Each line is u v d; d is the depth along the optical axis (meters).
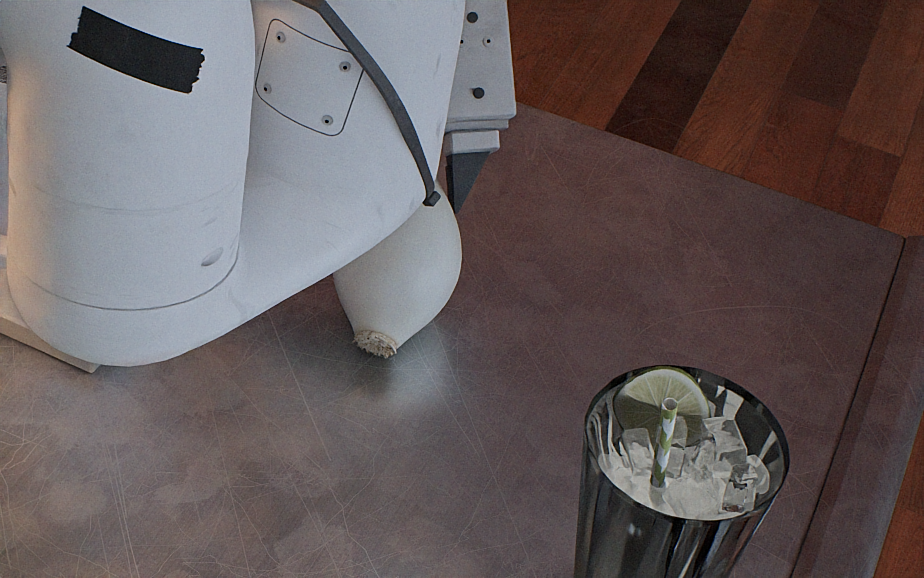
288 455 0.871
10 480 0.858
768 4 2.643
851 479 0.857
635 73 2.494
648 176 1.035
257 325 0.938
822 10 2.637
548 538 0.835
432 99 0.635
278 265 0.634
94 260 0.575
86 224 0.567
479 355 0.923
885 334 0.936
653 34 2.569
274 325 0.938
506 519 0.843
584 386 0.908
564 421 0.890
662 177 1.034
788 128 2.409
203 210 0.573
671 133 2.391
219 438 0.879
